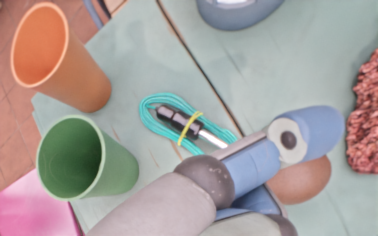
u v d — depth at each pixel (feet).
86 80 0.681
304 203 0.659
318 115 0.176
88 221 0.987
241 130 0.706
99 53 0.846
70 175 0.757
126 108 0.842
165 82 0.768
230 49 0.664
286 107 0.633
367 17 0.539
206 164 0.168
